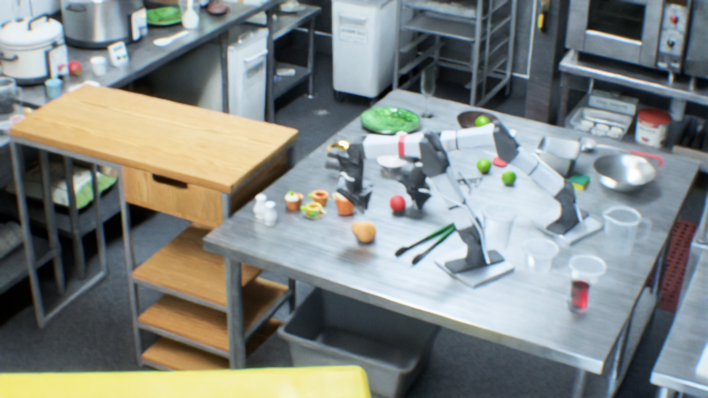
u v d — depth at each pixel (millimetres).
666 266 4992
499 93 6830
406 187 3614
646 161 4104
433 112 4447
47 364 4216
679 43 5343
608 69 5622
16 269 4371
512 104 6681
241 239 3503
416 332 3970
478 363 3939
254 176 3811
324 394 2126
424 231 3580
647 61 5433
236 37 5812
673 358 2905
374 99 6503
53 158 5297
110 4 4808
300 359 3830
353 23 6250
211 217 3676
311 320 4009
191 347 4263
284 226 3585
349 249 3466
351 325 4083
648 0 5278
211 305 3880
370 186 3409
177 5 5375
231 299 3821
